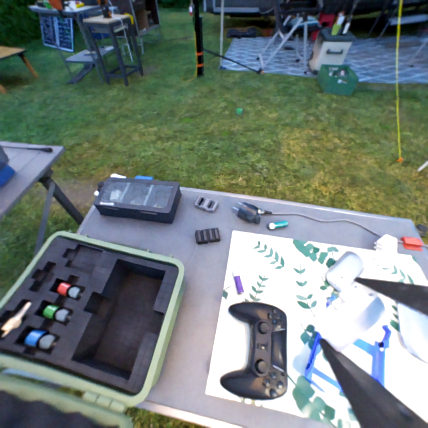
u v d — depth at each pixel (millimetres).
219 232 505
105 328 361
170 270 362
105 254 381
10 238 1193
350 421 293
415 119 1971
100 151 1695
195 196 573
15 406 229
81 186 1452
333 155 1602
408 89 2404
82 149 1730
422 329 344
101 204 503
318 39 2634
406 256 450
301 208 543
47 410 228
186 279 438
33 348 299
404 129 1864
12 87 2646
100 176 1509
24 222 1269
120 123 1965
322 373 325
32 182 462
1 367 272
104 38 4339
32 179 461
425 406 305
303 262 452
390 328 363
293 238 491
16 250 1134
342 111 2078
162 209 490
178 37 4196
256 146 1669
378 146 1700
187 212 542
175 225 519
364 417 139
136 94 2359
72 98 2419
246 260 459
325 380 319
